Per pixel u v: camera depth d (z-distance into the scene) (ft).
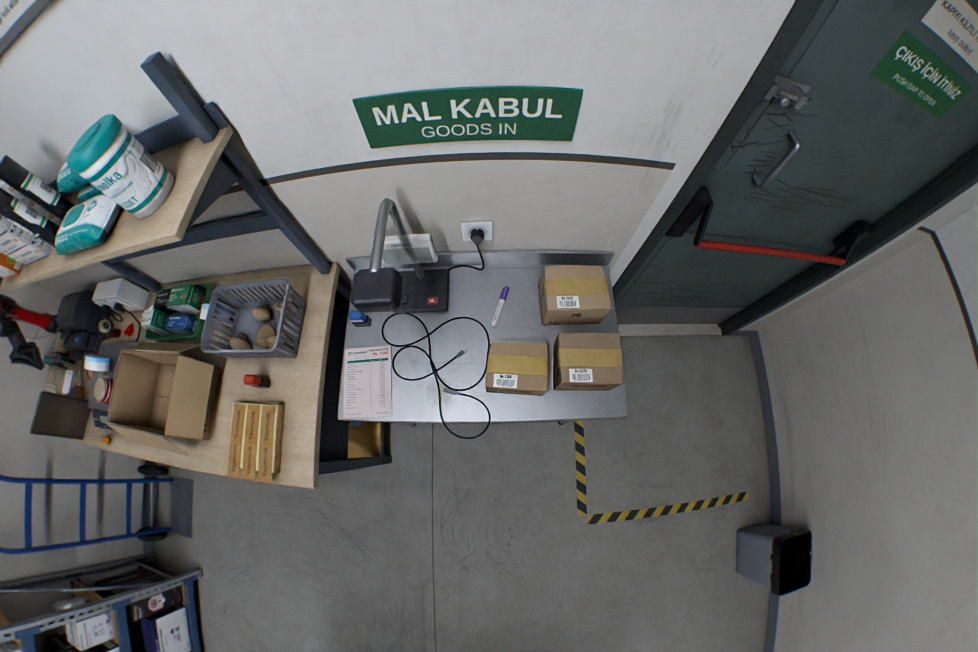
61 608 2.046
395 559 4.855
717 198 2.581
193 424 2.464
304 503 5.119
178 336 3.081
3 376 2.227
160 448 2.450
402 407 2.999
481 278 3.361
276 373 2.943
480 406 2.991
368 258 3.205
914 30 0.636
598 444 5.357
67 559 2.732
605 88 1.518
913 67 0.834
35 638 1.584
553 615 4.527
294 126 1.672
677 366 5.708
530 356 2.813
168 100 1.131
